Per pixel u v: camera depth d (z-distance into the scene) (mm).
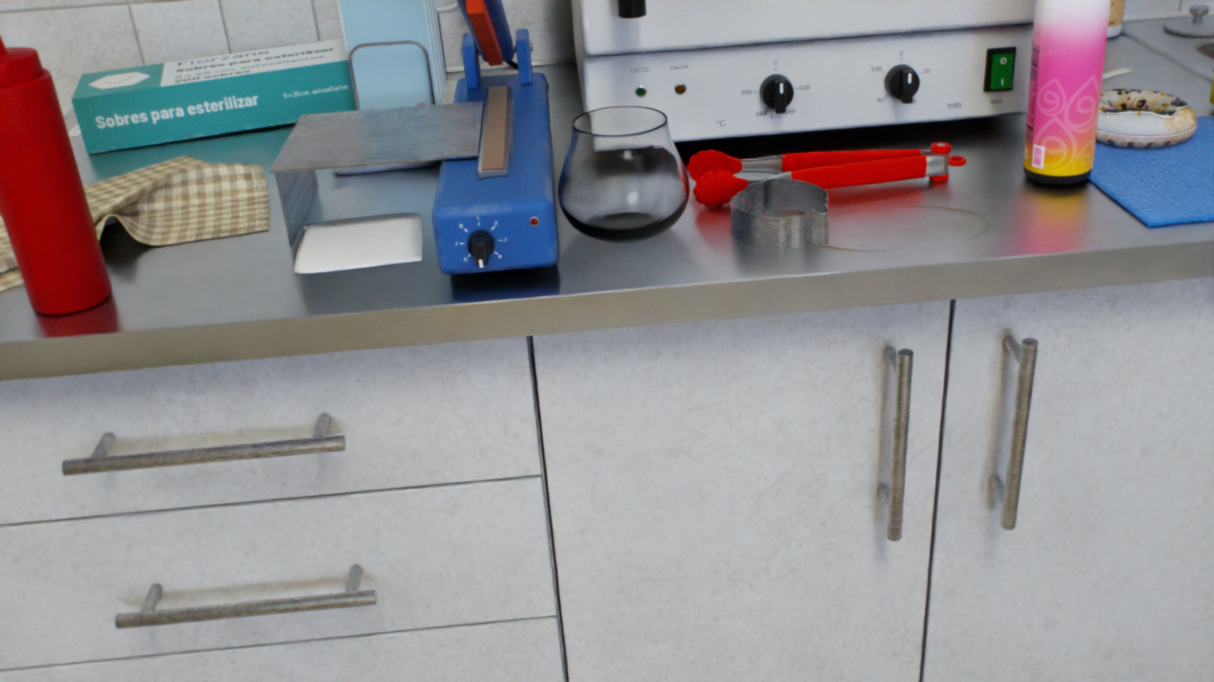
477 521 936
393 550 943
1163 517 992
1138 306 893
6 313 827
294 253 894
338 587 955
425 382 873
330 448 842
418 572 955
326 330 802
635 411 900
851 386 905
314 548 935
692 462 926
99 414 863
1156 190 906
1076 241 836
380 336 808
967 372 908
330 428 885
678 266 835
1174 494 982
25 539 909
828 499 954
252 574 942
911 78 990
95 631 956
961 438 937
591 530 949
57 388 850
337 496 916
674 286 808
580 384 885
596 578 973
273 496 909
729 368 889
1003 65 1010
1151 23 1347
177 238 931
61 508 898
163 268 883
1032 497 971
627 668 1022
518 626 990
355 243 897
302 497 917
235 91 1154
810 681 1048
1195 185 911
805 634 1021
